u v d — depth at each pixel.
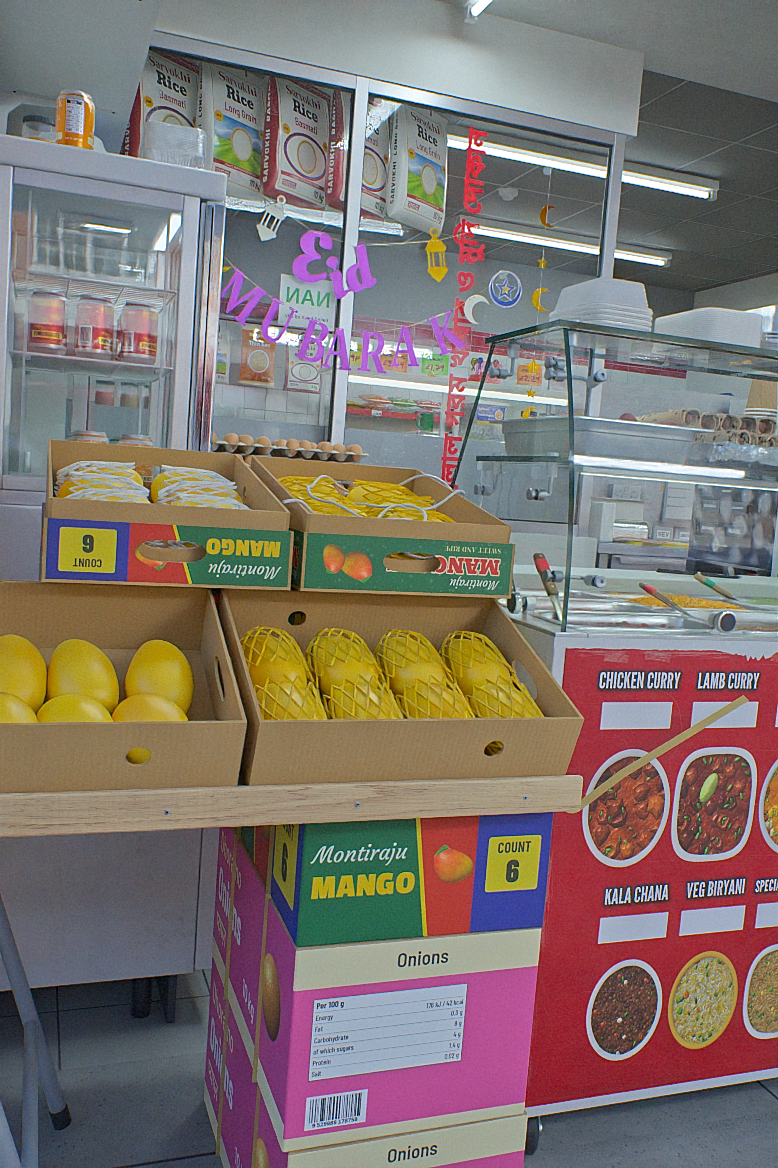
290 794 1.118
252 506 1.525
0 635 1.265
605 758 1.543
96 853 1.860
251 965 1.409
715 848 1.635
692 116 4.334
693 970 1.650
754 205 5.538
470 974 1.273
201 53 3.248
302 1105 1.216
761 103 4.139
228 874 1.588
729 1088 1.874
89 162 1.723
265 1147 1.319
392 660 1.318
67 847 1.840
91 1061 1.806
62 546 1.219
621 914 1.588
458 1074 1.285
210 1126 1.653
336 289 3.476
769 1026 1.720
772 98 4.085
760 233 6.091
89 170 1.724
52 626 1.279
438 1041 1.269
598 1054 1.606
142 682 1.172
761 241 6.271
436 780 1.183
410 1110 1.267
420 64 3.485
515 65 3.601
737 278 7.334
